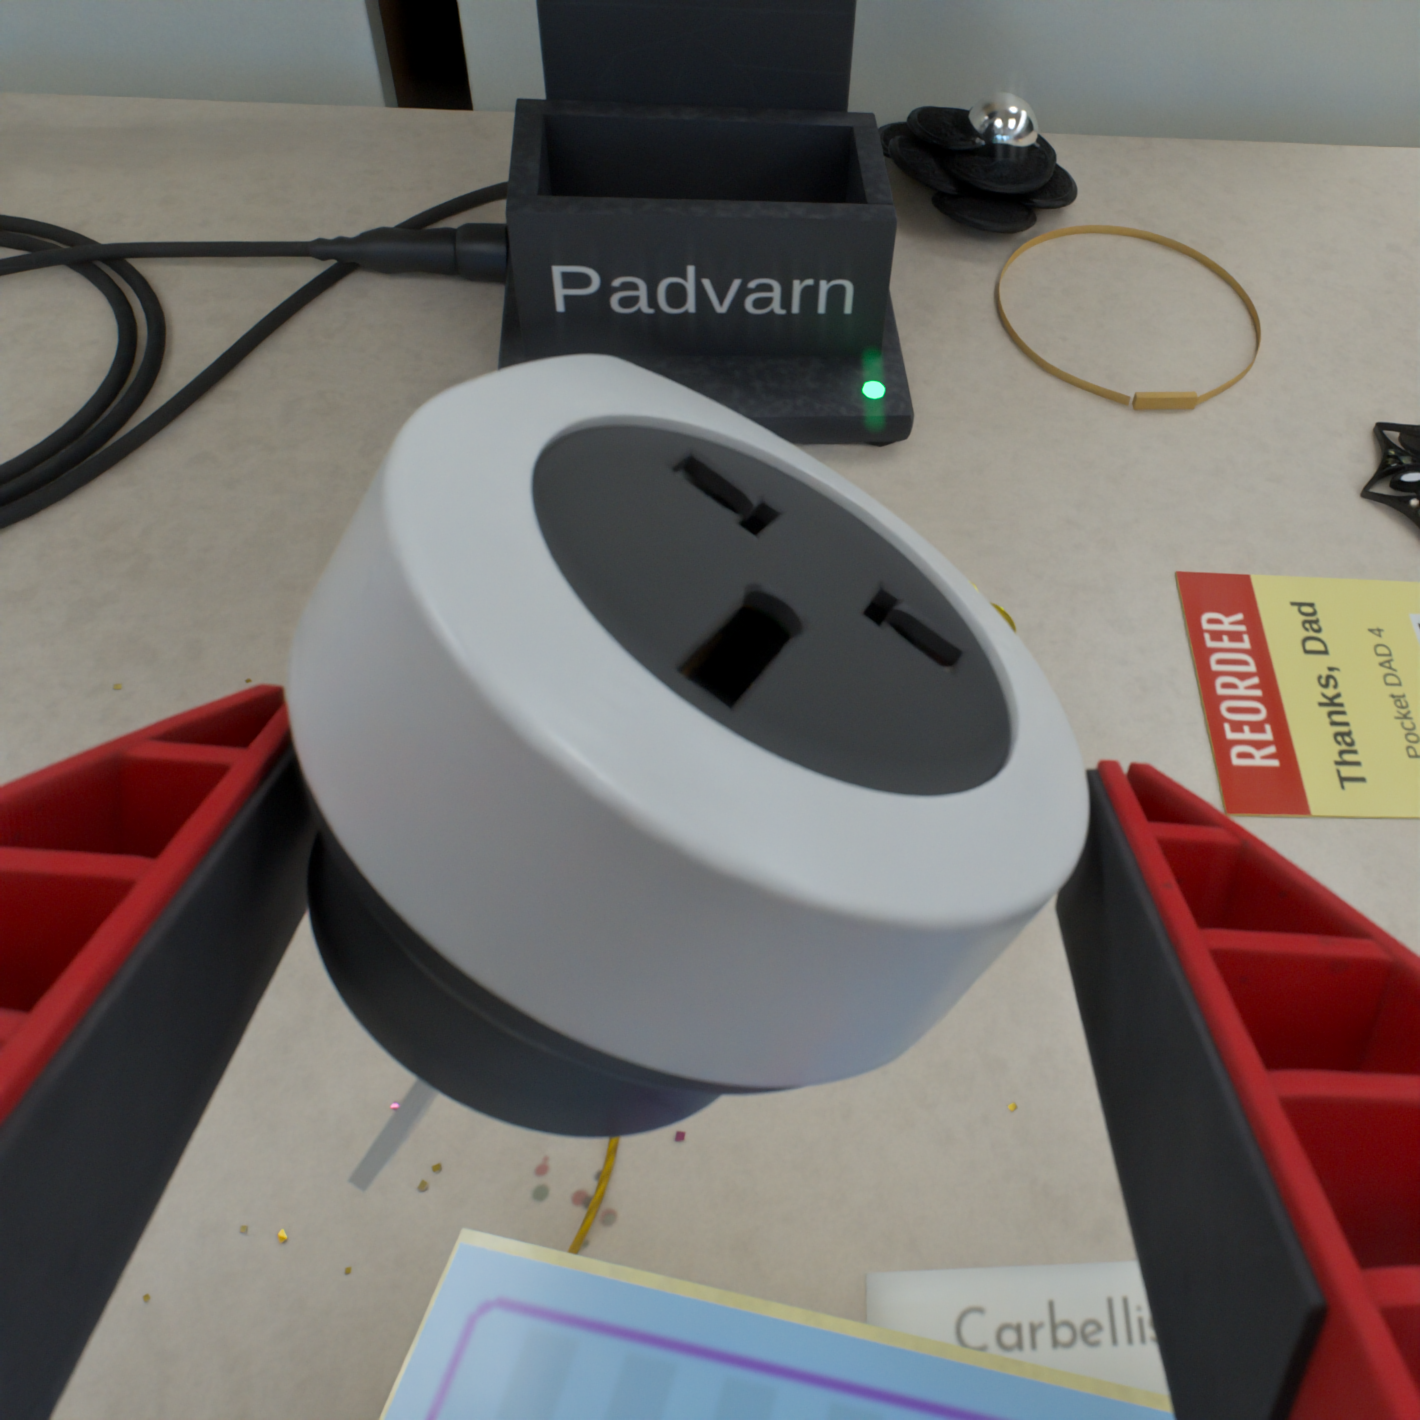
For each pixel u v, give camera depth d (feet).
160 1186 0.267
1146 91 1.423
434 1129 0.653
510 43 1.263
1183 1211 0.274
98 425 0.895
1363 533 1.030
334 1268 0.609
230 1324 0.589
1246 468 1.058
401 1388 0.551
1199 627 0.938
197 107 1.157
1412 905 0.820
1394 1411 0.196
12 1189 0.206
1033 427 1.052
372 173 1.134
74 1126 0.225
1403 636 0.962
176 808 0.311
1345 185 1.362
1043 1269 0.653
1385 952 0.315
